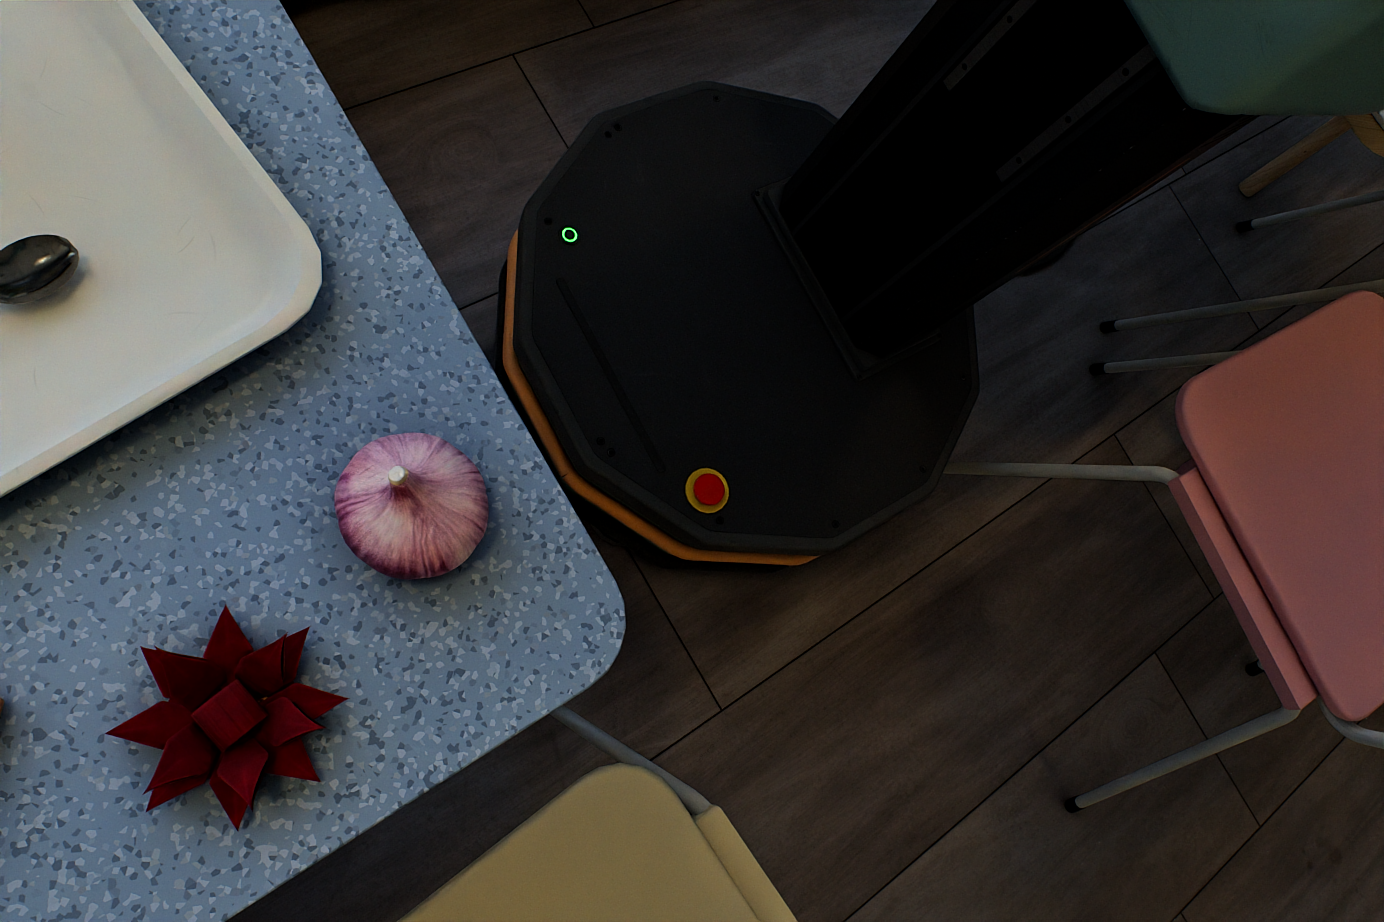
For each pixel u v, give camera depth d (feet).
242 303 1.406
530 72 4.451
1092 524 4.858
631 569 4.040
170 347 1.360
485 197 4.230
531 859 2.215
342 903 3.410
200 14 1.499
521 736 3.740
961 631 4.470
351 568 1.376
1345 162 6.201
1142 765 4.612
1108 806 4.498
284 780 1.285
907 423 3.644
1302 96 1.378
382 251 1.501
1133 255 5.397
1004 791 4.345
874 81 3.000
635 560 4.055
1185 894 4.518
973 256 2.883
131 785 1.229
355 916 3.413
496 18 4.462
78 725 1.226
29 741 1.205
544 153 4.374
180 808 1.240
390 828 3.517
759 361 3.504
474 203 4.207
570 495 3.690
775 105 3.803
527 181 4.313
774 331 3.555
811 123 3.838
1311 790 4.901
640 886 2.277
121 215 1.381
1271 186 5.914
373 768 1.323
